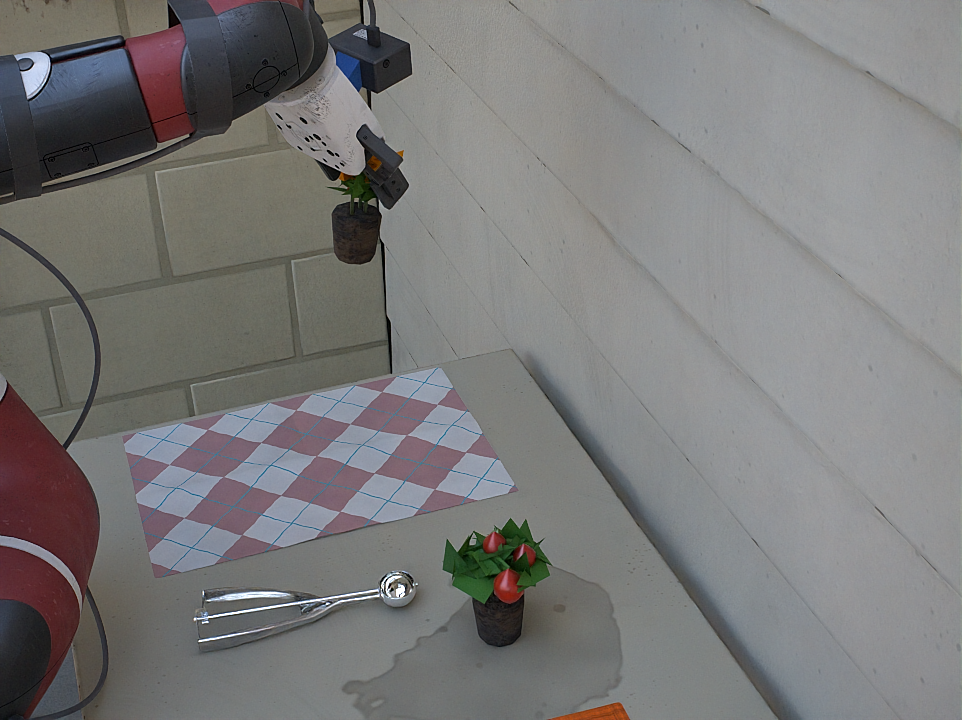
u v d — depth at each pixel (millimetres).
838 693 1151
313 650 1301
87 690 1268
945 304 893
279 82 1021
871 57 913
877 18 899
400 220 2277
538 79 1527
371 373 2561
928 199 892
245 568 1403
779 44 1031
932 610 990
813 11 968
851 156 966
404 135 2141
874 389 1000
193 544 1437
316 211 2367
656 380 1377
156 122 990
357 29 1293
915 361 947
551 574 1378
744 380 1202
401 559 1406
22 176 976
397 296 2410
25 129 954
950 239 877
